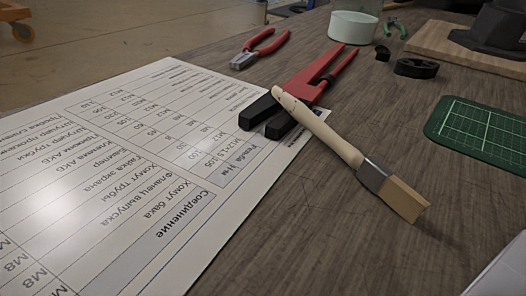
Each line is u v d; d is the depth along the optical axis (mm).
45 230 216
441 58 624
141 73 441
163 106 371
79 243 210
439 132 380
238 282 200
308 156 319
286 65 525
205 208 246
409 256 229
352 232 242
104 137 310
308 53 587
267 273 207
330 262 218
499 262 153
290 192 273
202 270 202
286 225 242
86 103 360
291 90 407
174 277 197
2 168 262
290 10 3502
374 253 228
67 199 241
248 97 411
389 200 265
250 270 207
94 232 219
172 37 3158
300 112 328
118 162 281
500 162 338
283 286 200
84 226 222
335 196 274
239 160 300
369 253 227
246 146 320
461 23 956
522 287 145
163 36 3157
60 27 3092
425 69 517
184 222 233
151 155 294
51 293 182
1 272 189
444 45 661
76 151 289
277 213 251
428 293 206
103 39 2923
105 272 195
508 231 258
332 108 411
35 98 1939
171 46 2937
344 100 434
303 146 332
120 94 386
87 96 374
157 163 285
